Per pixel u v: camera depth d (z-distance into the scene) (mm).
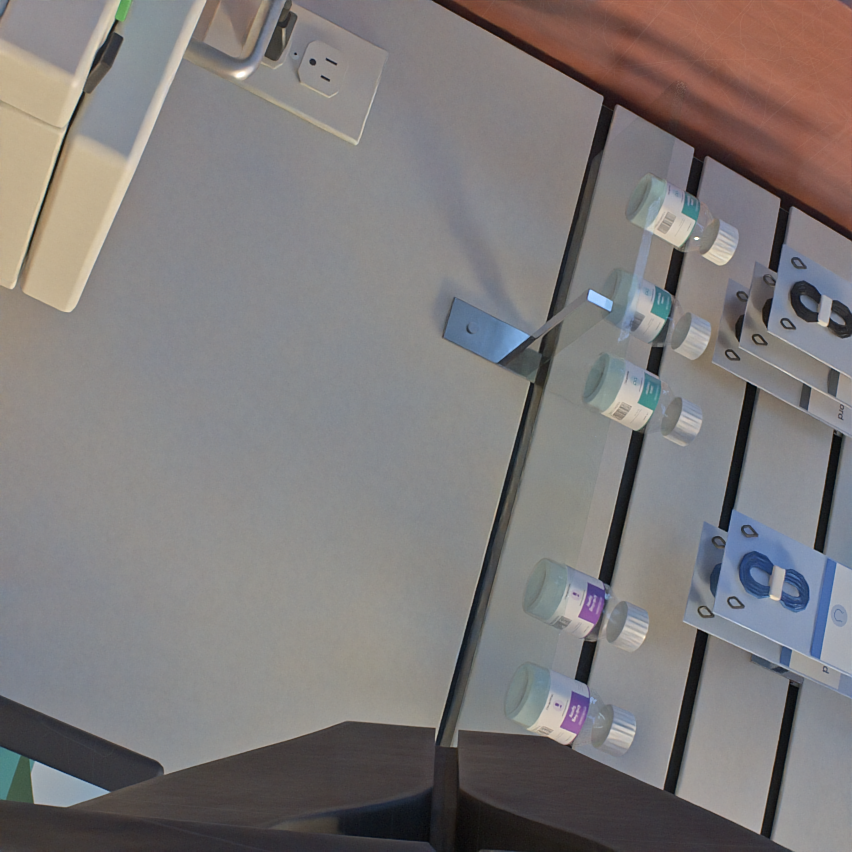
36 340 810
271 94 903
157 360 835
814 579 861
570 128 991
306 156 907
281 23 886
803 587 853
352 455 867
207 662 801
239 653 810
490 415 909
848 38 899
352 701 828
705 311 995
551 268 955
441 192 938
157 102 559
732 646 935
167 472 820
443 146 947
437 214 932
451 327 912
